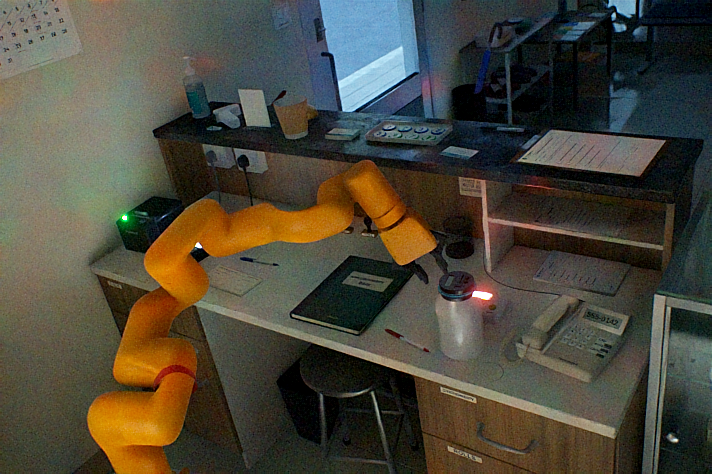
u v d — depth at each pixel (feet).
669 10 16.738
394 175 6.910
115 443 4.086
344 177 4.570
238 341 7.339
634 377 4.741
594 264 5.956
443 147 6.098
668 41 18.323
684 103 15.296
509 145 5.915
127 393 4.124
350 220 4.453
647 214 5.510
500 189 5.999
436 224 6.911
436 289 6.036
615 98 16.198
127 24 7.428
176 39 7.999
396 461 7.626
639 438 5.205
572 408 4.579
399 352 5.360
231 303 6.343
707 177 12.190
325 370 6.628
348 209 4.418
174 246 4.368
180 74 8.130
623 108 15.584
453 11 13.370
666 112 15.009
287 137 6.890
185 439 8.434
